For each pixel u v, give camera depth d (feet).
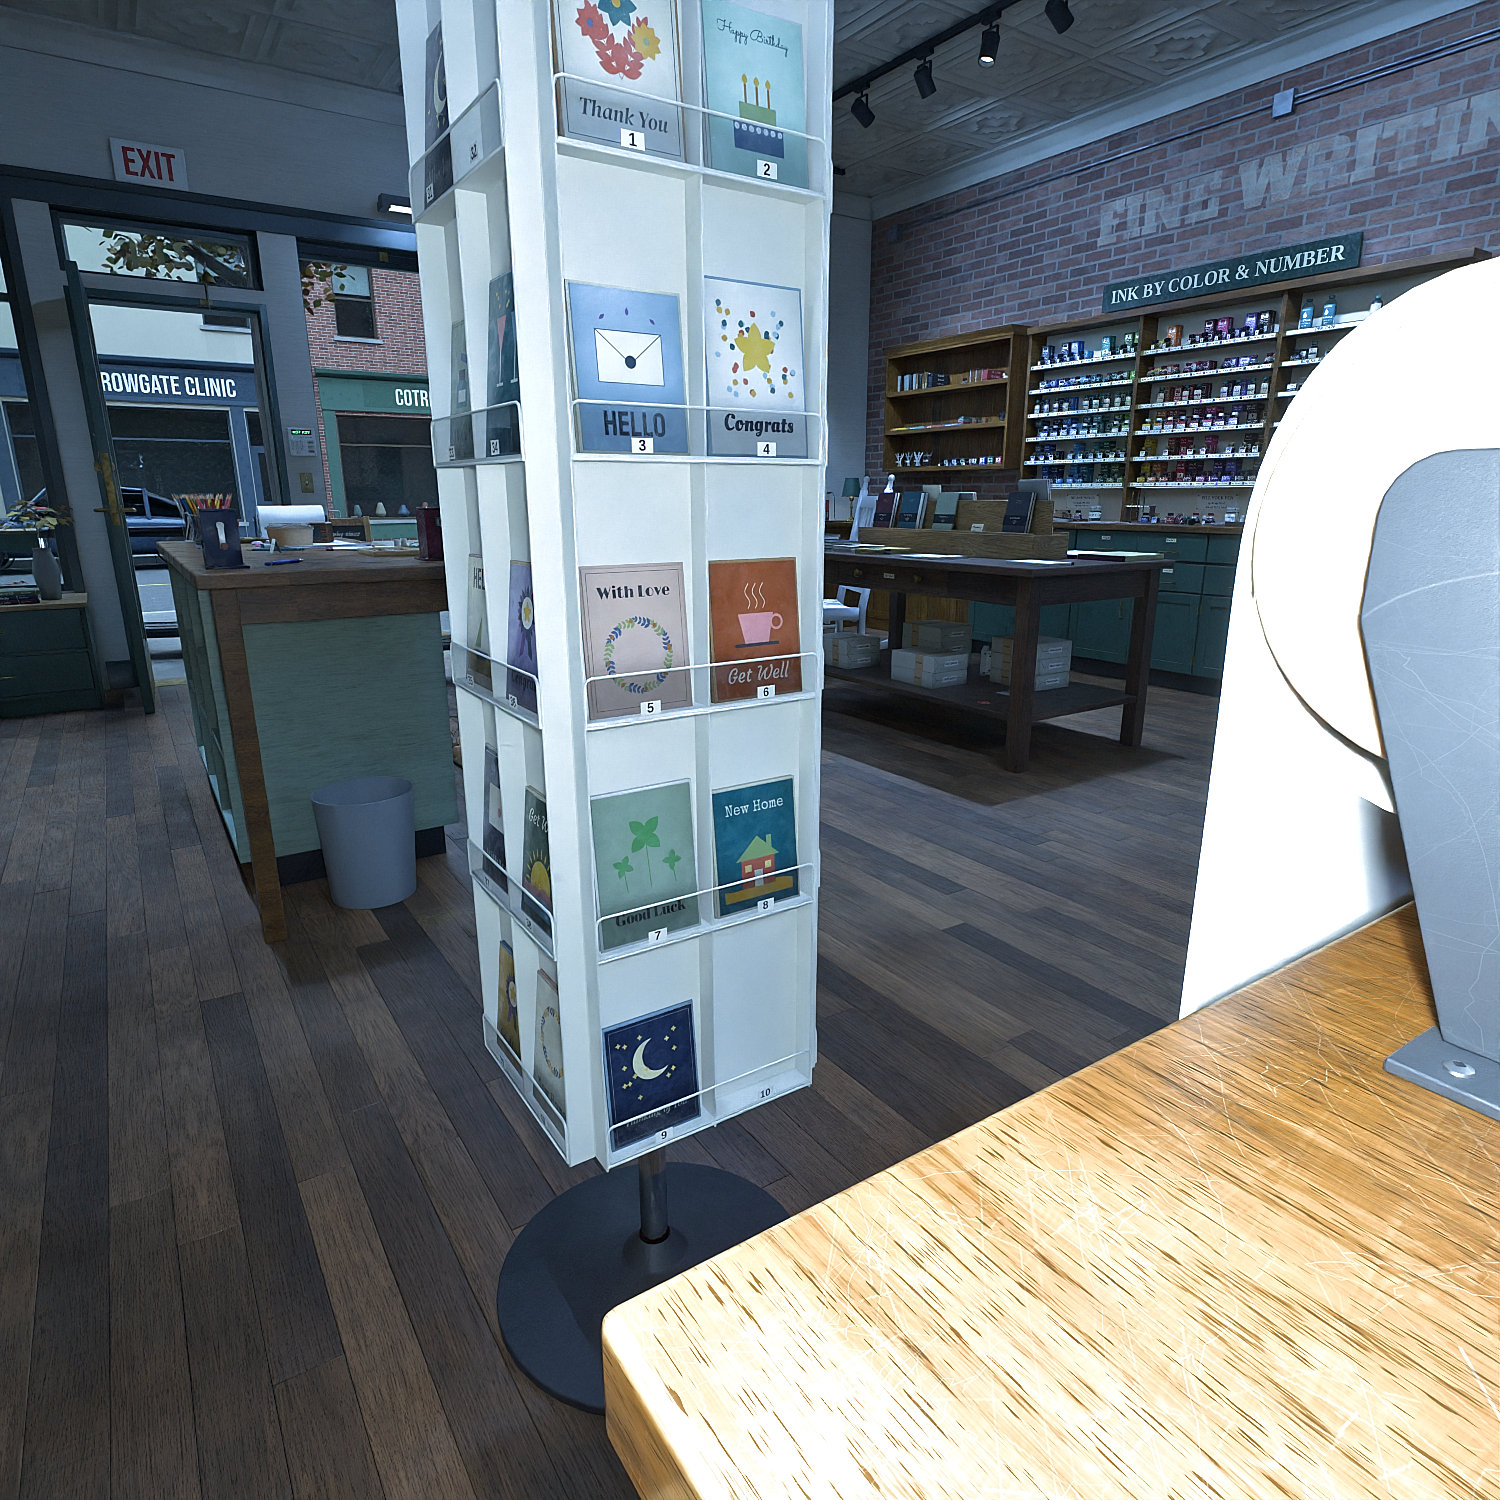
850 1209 0.634
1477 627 0.738
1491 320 0.742
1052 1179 0.661
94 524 16.939
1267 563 0.914
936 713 15.537
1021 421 21.338
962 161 21.372
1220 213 17.239
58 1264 4.419
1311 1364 0.520
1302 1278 0.577
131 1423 3.660
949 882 8.757
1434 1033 0.815
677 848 3.289
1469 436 0.765
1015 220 20.936
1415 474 0.757
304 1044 6.188
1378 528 0.785
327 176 17.733
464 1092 5.687
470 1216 4.708
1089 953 7.397
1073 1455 0.471
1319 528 0.870
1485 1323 0.546
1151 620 13.043
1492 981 0.765
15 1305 4.196
